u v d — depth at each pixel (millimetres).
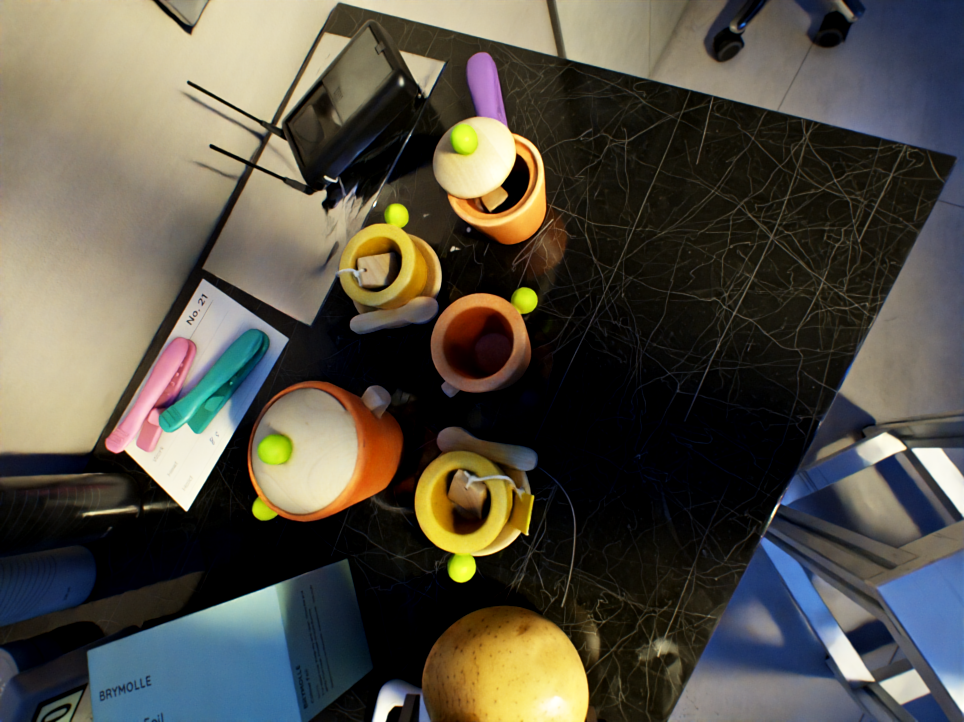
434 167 283
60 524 319
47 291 333
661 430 269
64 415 379
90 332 368
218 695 248
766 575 917
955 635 309
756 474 252
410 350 325
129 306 384
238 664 248
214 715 247
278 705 237
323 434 241
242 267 382
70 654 302
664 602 254
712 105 293
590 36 817
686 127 295
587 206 305
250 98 391
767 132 280
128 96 323
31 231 311
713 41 1131
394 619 296
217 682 250
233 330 373
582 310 294
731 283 272
